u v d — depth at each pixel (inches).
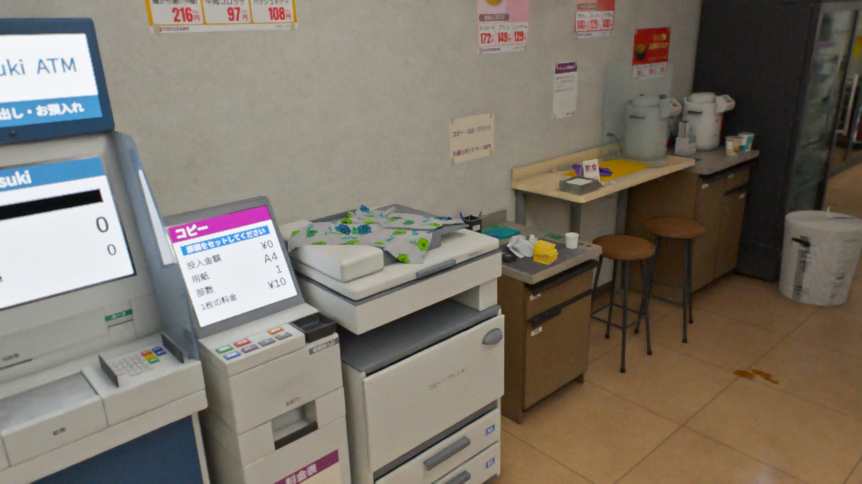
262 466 68.60
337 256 71.78
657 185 152.11
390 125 104.00
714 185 149.36
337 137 97.56
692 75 168.71
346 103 97.25
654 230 134.45
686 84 167.67
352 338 79.82
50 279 62.32
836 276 150.77
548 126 132.31
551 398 119.67
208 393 69.43
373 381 73.24
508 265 105.59
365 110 99.94
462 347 82.81
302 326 71.98
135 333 68.16
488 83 117.26
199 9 79.42
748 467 100.33
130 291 66.97
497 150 123.25
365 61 97.83
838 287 152.08
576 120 138.47
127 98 76.22
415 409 79.35
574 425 111.59
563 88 132.69
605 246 124.44
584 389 122.25
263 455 68.35
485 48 114.60
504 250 110.35
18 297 60.63
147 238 65.73
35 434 54.52
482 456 91.63
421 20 103.35
